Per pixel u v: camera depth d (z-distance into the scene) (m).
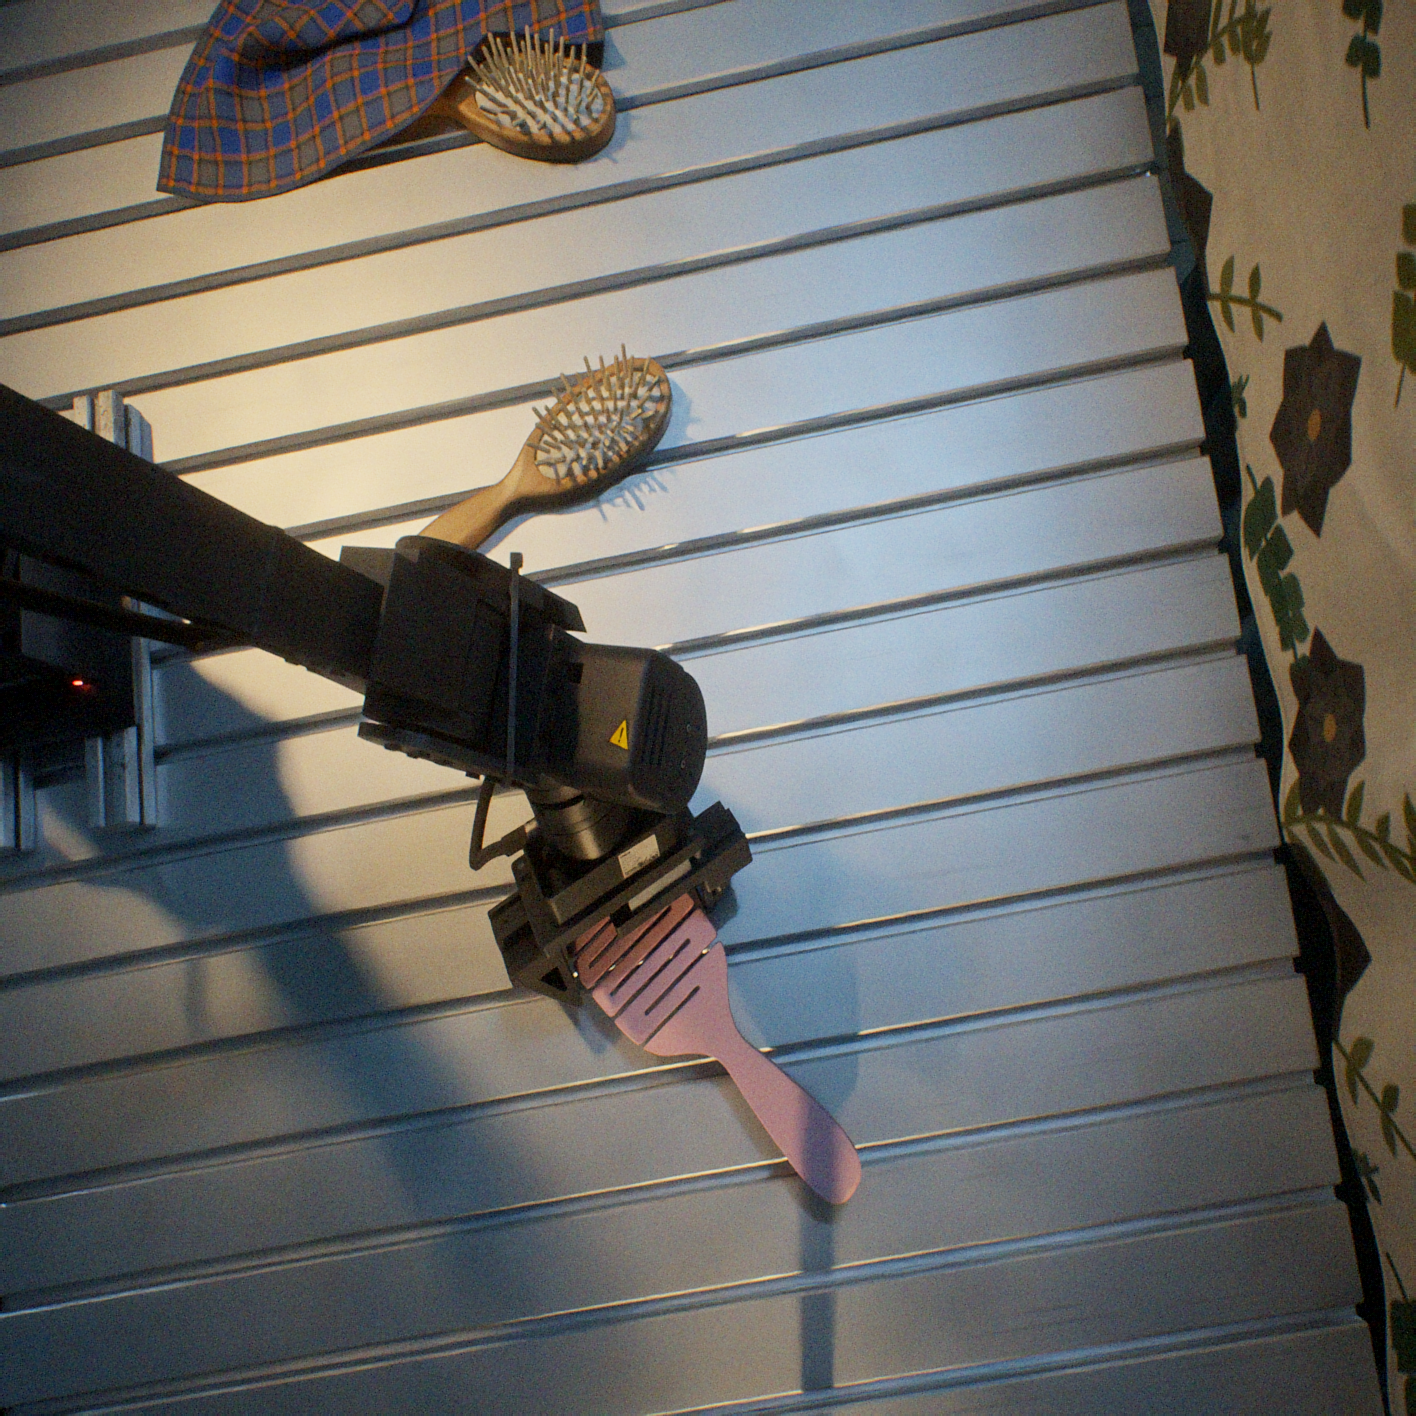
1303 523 0.576
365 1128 0.660
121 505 0.327
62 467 0.311
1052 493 0.664
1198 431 0.661
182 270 0.729
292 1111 0.652
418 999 0.655
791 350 0.688
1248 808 0.631
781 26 0.718
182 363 0.721
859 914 0.641
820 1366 0.611
